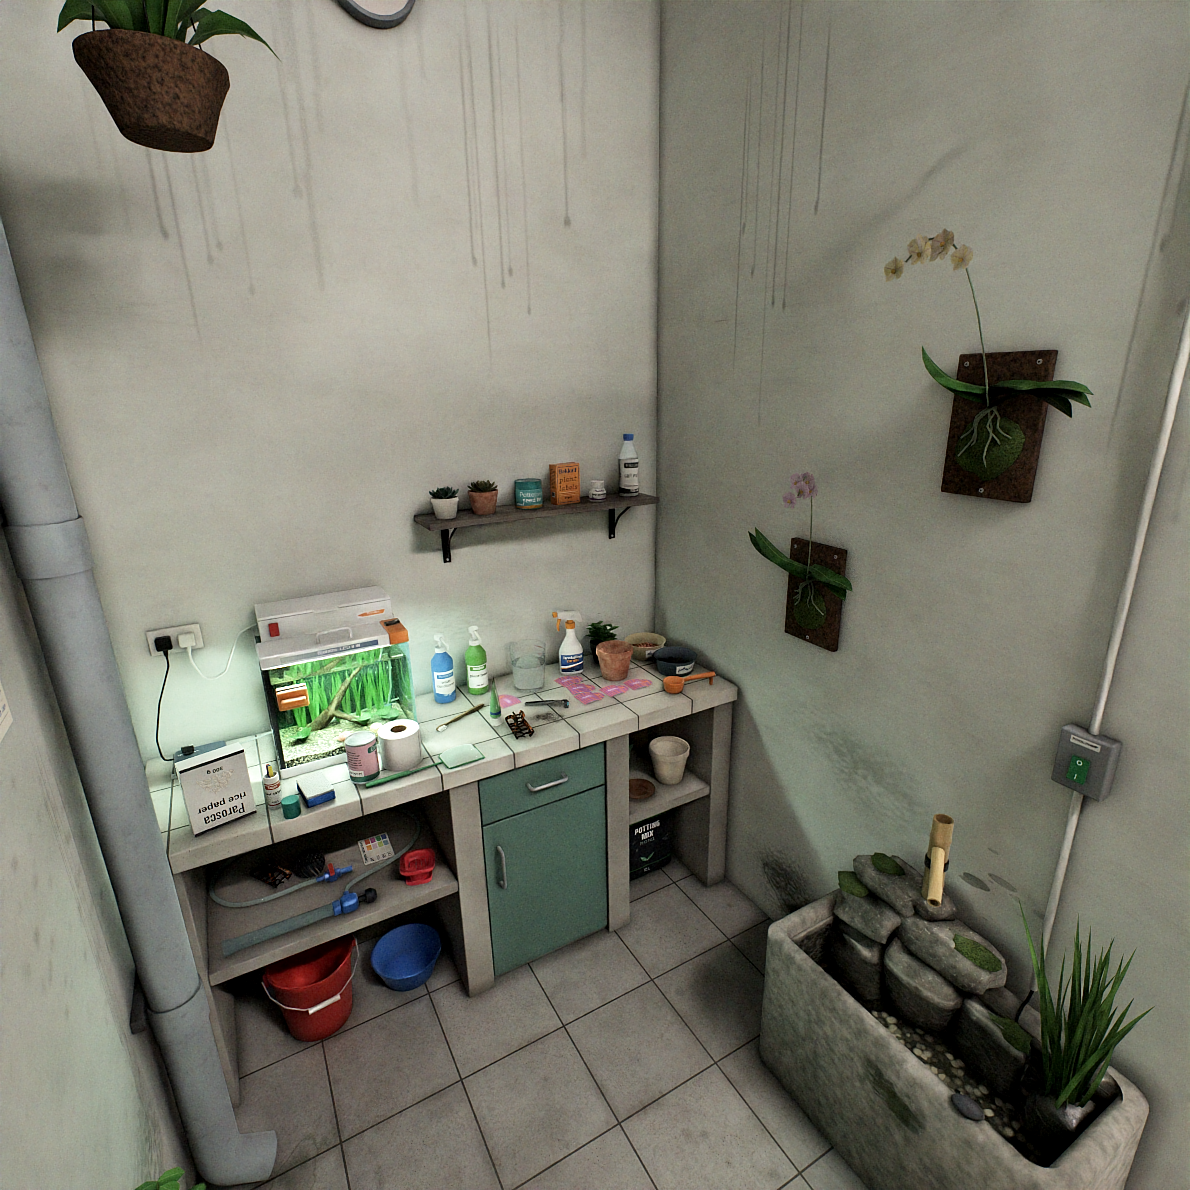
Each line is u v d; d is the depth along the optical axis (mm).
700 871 2401
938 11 1295
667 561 2420
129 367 1573
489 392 2015
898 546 1572
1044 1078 1342
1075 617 1263
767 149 1713
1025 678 1364
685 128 1963
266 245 1645
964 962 1461
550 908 2041
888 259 1473
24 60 1362
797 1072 1639
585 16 1875
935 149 1344
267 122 1583
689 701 2072
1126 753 1226
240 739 1892
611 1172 1528
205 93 1001
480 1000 1961
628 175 2055
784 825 2099
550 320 2051
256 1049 1828
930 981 1523
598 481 2143
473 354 1962
